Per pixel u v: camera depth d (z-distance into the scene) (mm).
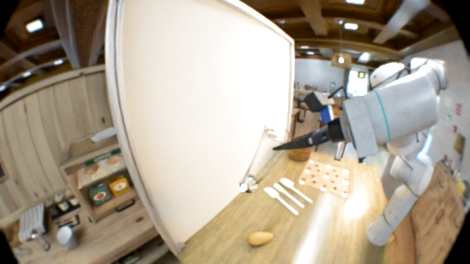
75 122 654
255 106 775
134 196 717
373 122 170
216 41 465
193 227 563
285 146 311
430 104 79
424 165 219
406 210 258
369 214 522
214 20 431
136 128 323
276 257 453
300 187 841
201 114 490
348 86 5383
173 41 344
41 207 343
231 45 530
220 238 559
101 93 776
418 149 254
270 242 525
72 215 488
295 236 535
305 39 3396
